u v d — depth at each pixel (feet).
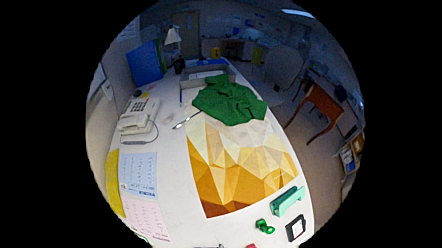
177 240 0.283
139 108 0.943
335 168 2.430
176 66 1.623
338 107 1.540
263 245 0.274
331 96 1.597
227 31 7.316
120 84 0.990
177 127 0.972
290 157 0.824
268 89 3.136
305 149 3.344
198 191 0.633
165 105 1.189
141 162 0.693
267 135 0.978
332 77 4.503
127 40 0.631
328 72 4.794
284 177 0.704
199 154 0.827
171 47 7.188
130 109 0.901
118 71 0.810
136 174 0.601
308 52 6.201
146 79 1.553
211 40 6.573
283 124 4.146
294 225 0.334
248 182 0.697
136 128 0.843
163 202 0.517
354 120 2.189
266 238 0.332
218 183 0.687
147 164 0.696
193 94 1.336
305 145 3.468
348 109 2.833
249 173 0.744
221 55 9.911
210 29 6.757
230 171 0.753
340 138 3.703
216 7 4.305
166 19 3.905
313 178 2.469
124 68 0.985
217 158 0.816
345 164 1.999
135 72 1.265
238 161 0.808
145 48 0.984
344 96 2.502
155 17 2.924
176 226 0.394
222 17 5.621
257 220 0.480
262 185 0.676
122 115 0.815
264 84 3.352
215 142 0.908
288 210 0.493
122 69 0.925
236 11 4.995
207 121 1.050
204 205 0.565
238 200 0.603
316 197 1.870
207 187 0.660
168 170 0.706
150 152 0.776
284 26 6.232
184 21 5.020
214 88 1.373
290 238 0.230
